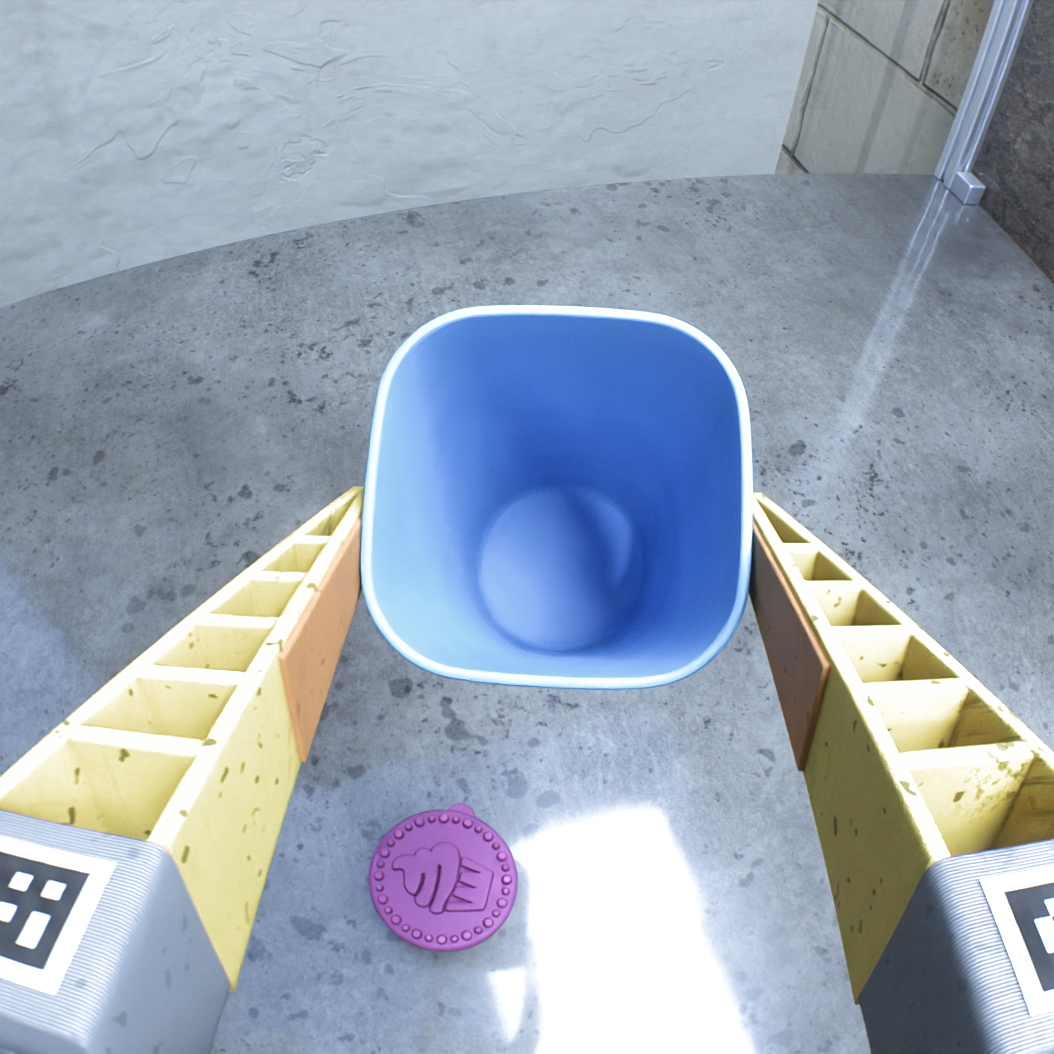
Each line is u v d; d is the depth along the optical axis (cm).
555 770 42.6
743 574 13.2
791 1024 34.8
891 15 90.0
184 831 6.9
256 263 64.7
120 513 50.1
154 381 56.7
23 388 56.1
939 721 8.9
